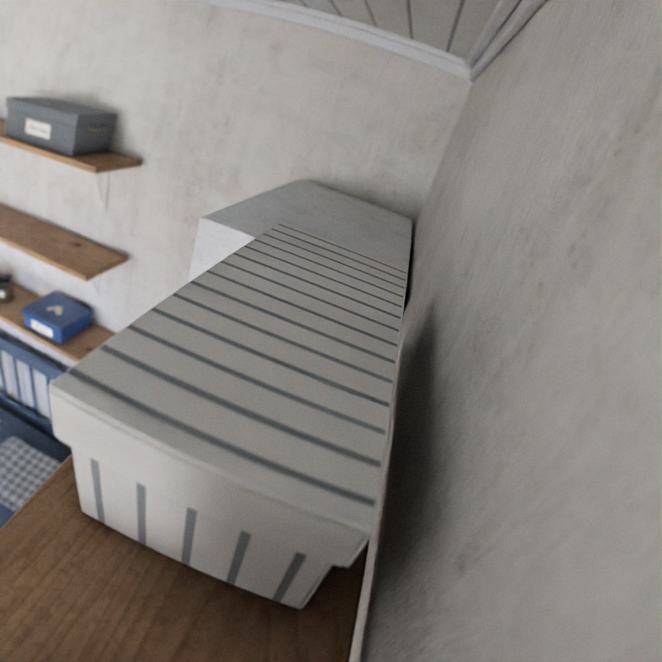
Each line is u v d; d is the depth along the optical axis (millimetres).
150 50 1021
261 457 151
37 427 1767
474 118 636
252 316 238
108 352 167
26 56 1060
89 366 156
